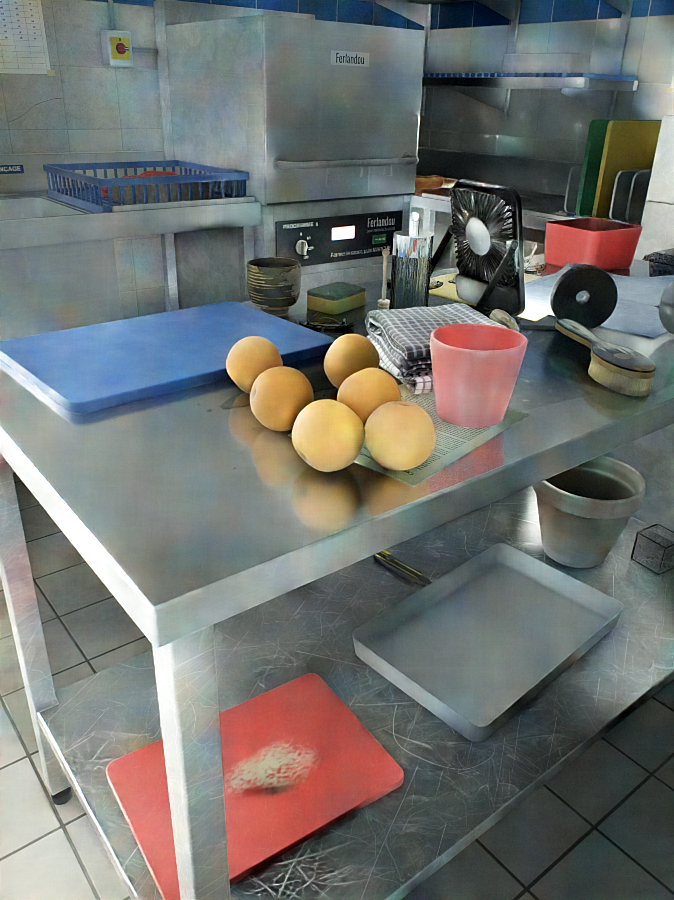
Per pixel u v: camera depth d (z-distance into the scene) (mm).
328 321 1191
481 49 3005
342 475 712
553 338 1139
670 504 2125
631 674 1395
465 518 1897
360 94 2420
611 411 877
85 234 2062
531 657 1426
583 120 2730
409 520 672
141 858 1035
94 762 1181
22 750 1503
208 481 694
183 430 796
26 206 2427
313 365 997
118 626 1858
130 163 2598
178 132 2684
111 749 1205
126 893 1241
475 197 1177
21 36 2387
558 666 1345
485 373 774
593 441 831
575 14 2650
